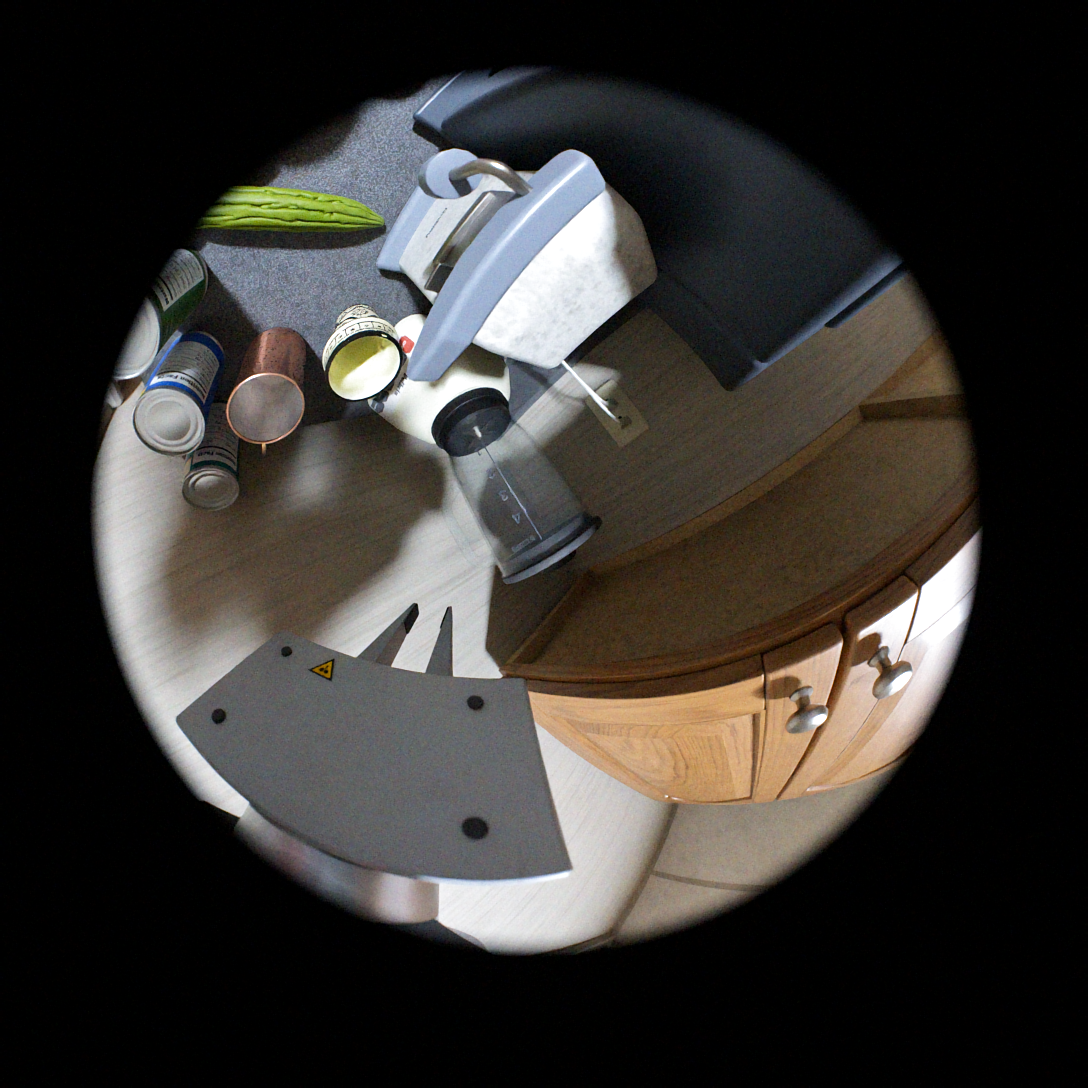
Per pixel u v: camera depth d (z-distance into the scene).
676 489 0.338
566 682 0.175
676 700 0.093
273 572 0.126
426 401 0.233
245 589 0.087
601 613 0.308
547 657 0.270
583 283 0.069
